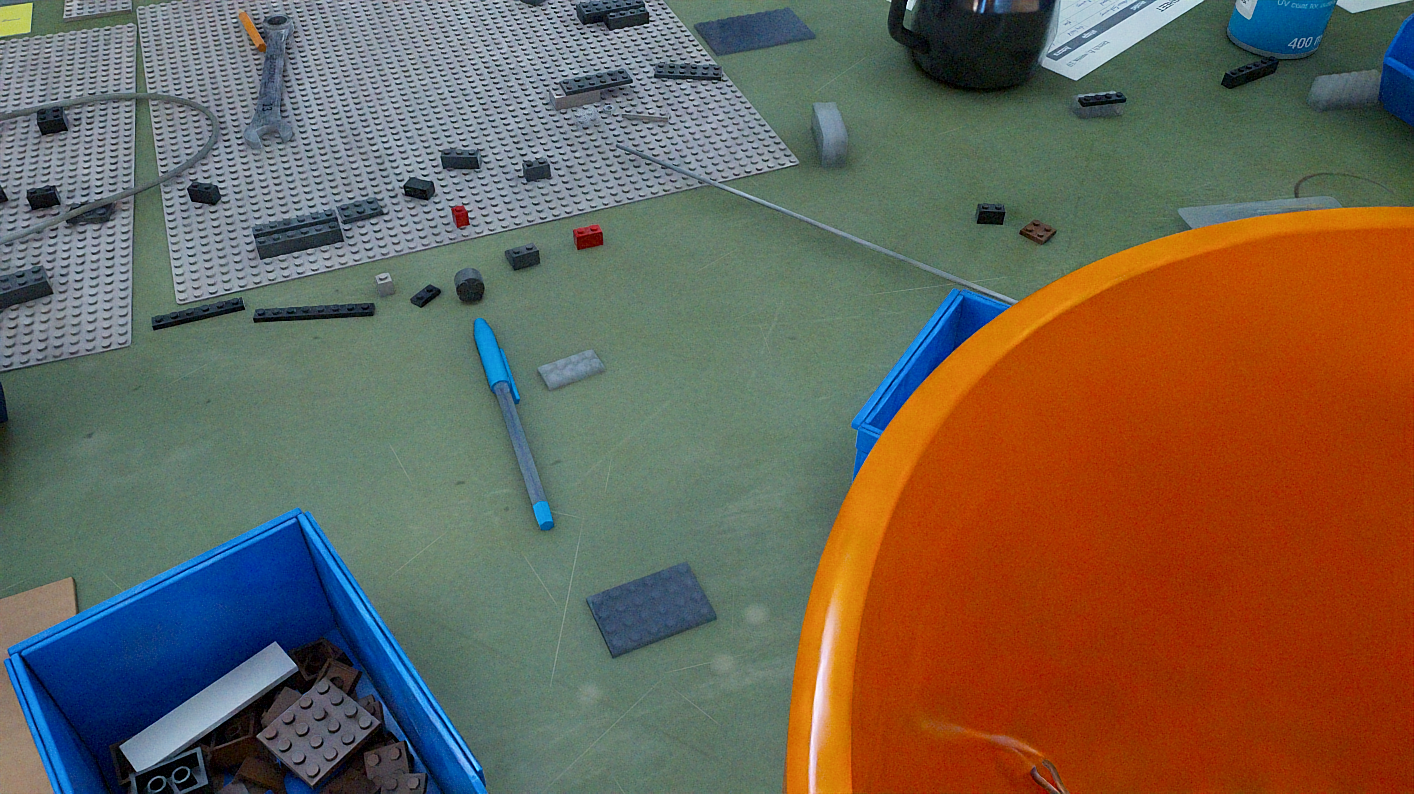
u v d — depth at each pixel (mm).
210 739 440
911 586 206
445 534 526
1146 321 231
